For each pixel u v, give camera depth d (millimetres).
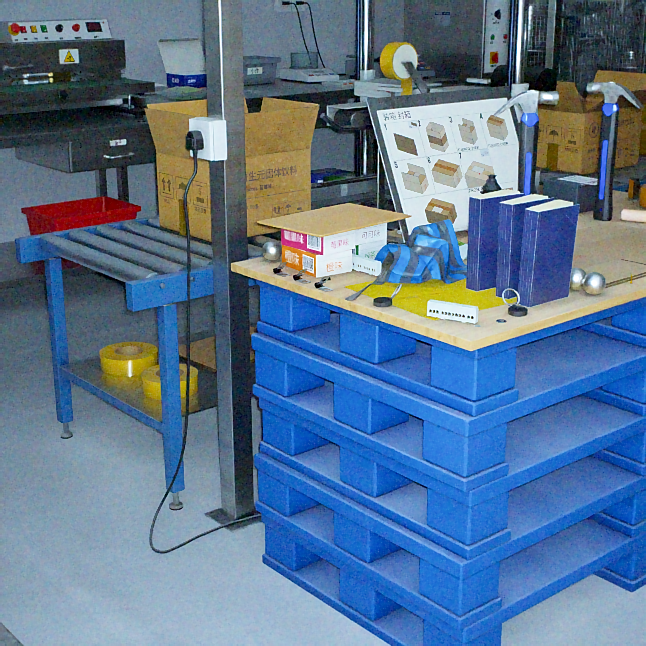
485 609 2058
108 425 3313
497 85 3538
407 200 2449
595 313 2068
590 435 2179
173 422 2712
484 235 2056
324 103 4931
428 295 2060
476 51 5448
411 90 3372
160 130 2941
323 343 2213
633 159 4026
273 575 2482
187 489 2899
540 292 1993
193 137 2394
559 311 1962
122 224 3175
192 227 2947
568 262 2020
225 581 2459
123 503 2823
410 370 2061
